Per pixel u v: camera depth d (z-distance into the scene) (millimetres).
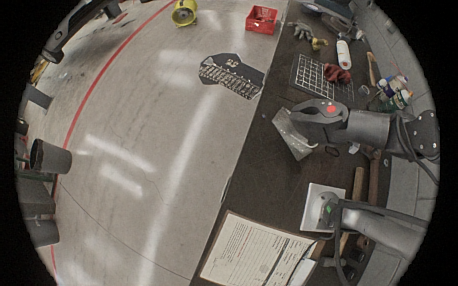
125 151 1356
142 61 1620
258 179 393
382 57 441
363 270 300
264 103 438
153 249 1150
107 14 2035
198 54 1577
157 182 1281
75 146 1414
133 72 1585
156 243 1163
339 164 390
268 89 448
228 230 365
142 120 1418
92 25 2399
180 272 1098
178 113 1411
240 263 343
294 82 449
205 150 1324
